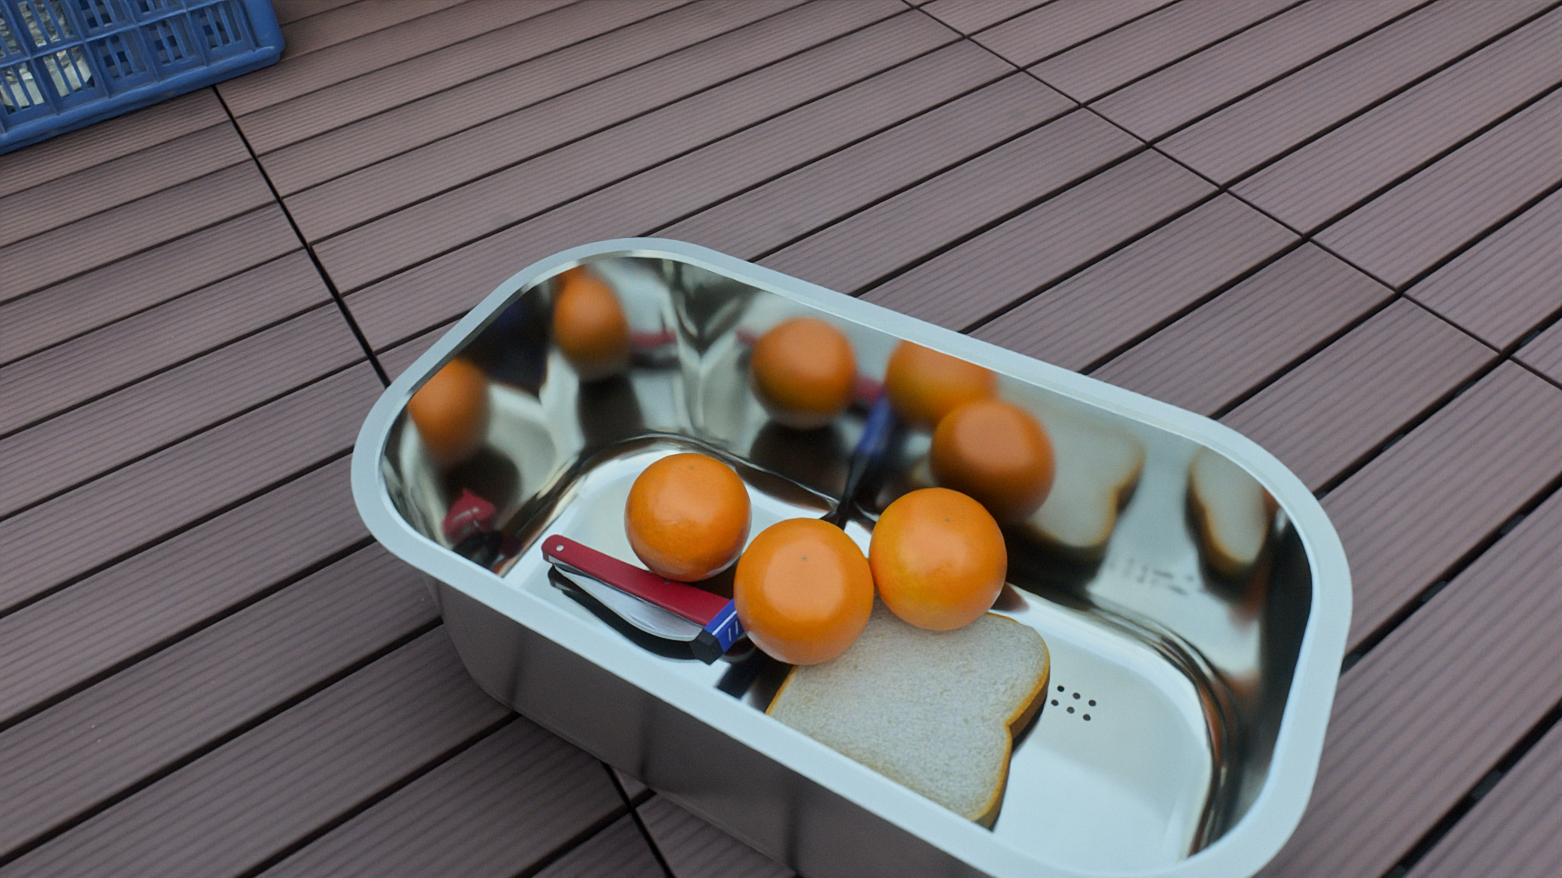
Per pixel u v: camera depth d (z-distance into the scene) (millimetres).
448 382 623
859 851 487
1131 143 1000
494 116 1085
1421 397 764
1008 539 649
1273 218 918
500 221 960
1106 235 907
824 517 692
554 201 977
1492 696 606
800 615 582
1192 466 561
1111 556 617
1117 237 905
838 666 616
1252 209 923
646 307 699
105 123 1108
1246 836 412
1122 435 574
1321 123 1009
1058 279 876
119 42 1205
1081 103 1055
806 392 675
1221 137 1000
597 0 1250
